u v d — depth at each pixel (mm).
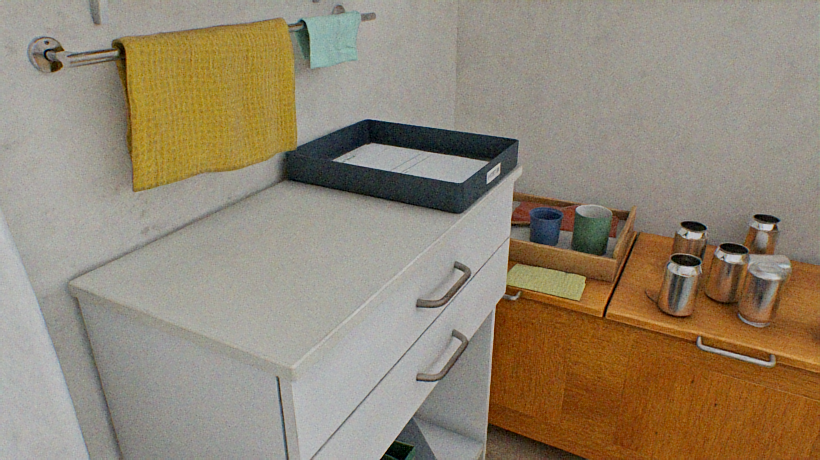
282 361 552
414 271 744
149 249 767
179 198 842
